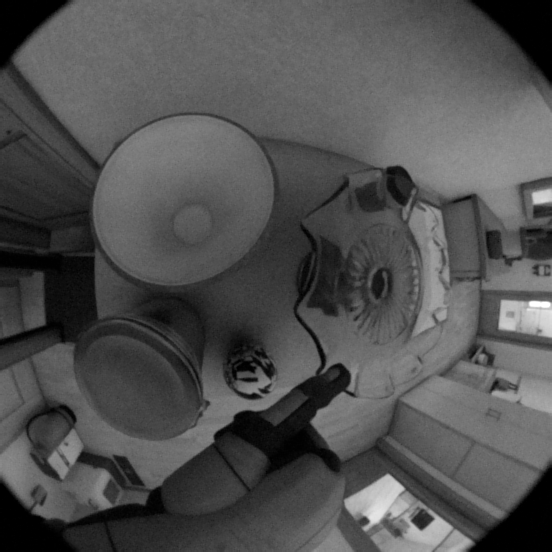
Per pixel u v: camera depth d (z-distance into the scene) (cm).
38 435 31.2
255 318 26.4
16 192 25.2
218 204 20.1
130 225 13.6
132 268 11.6
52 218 57.5
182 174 17.0
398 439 134.7
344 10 5.2
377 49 8.7
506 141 11.4
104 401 8.6
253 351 20.5
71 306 59.8
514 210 33.2
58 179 33.3
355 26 6.6
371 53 9.4
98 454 71.2
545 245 34.6
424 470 81.0
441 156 24.3
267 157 13.5
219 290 25.1
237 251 14.1
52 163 25.5
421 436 109.2
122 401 9.1
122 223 12.8
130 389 9.4
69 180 36.8
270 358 20.7
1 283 43.3
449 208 44.2
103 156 22.6
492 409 71.4
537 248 40.8
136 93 13.0
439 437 90.2
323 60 11.8
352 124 22.5
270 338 27.0
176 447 93.7
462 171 26.3
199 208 22.7
